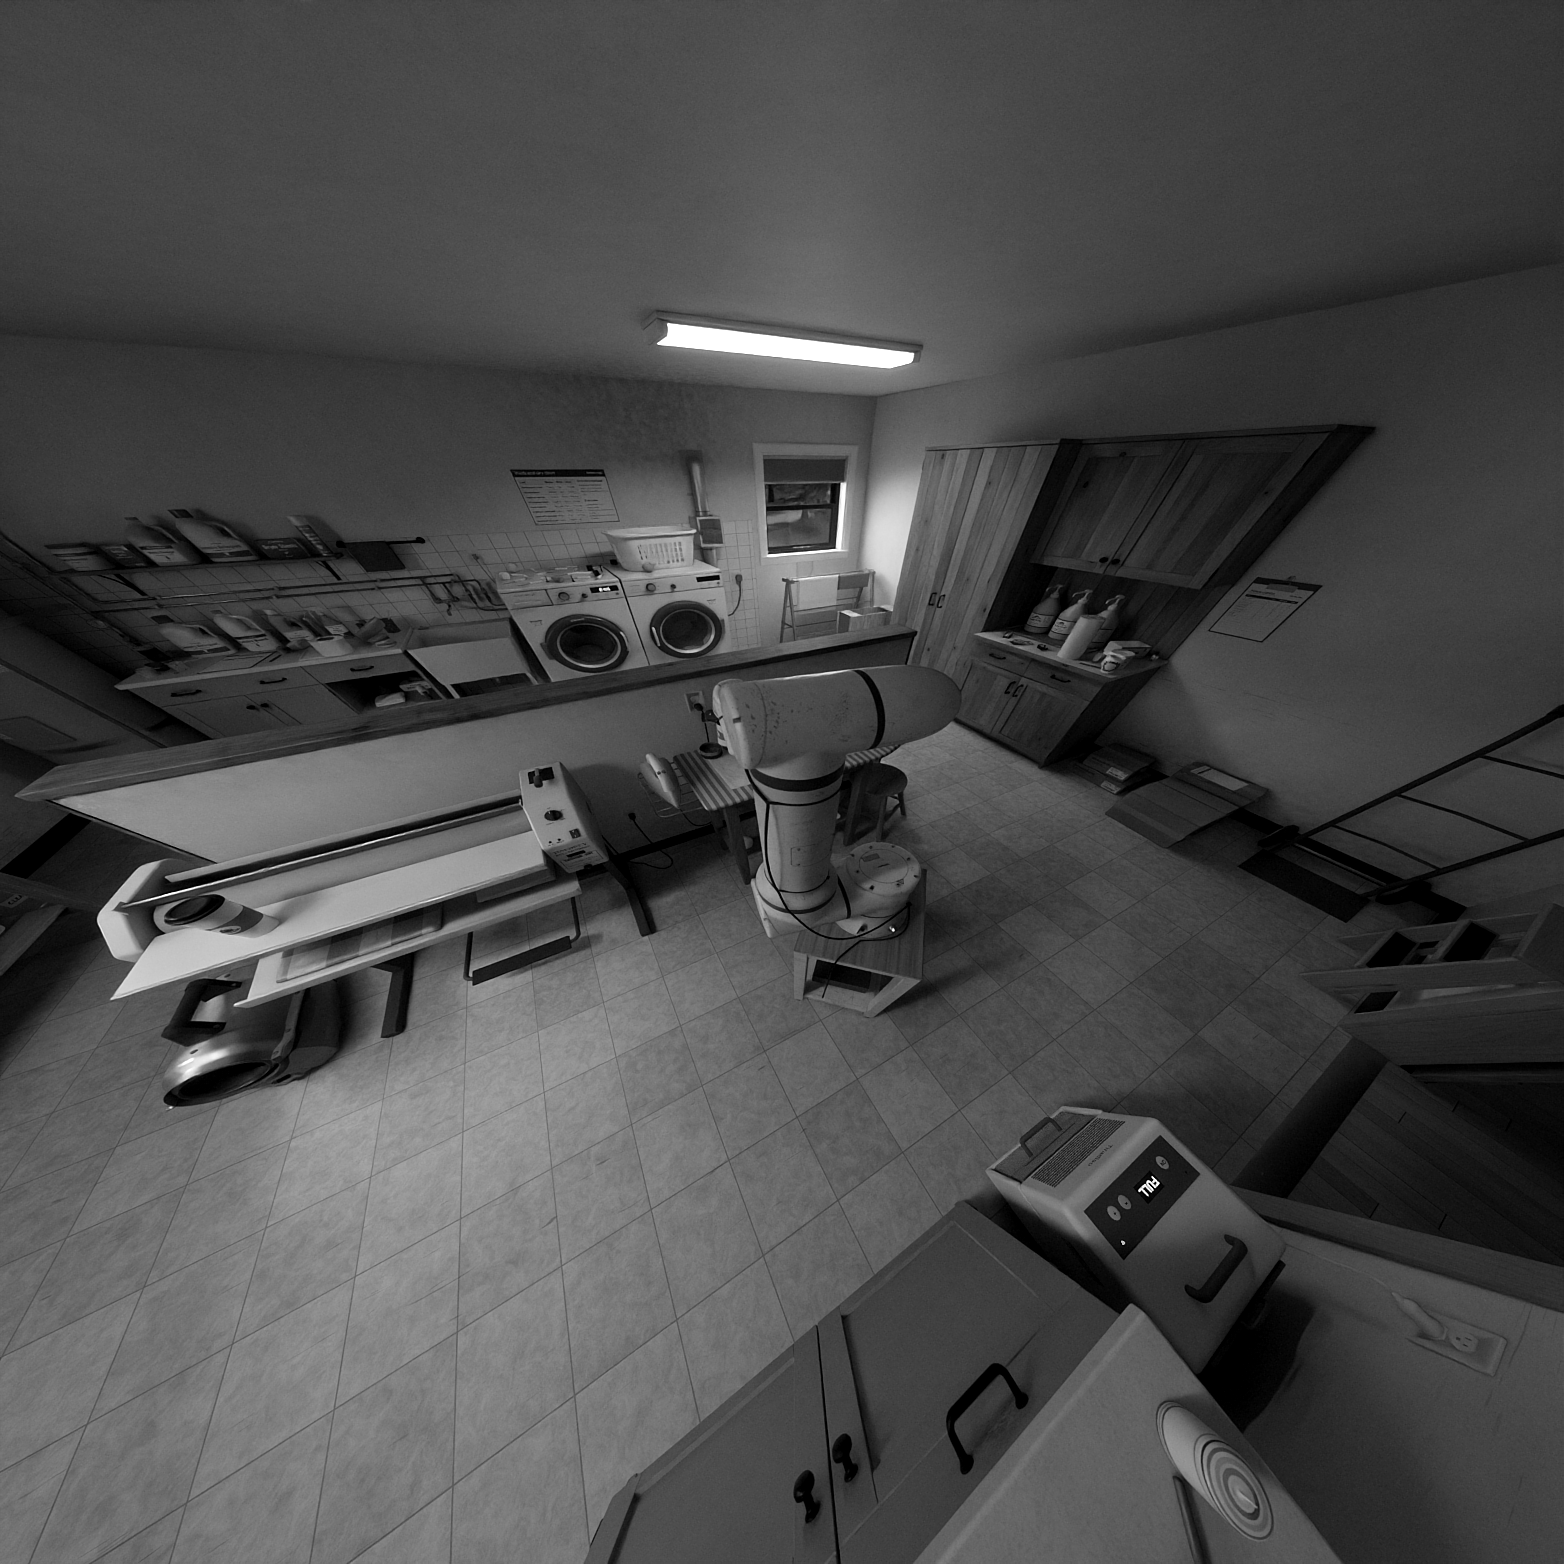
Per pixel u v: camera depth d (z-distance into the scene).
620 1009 1.512
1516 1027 1.105
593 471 2.660
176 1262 1.031
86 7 0.486
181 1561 0.747
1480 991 1.244
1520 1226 1.067
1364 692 1.728
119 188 0.791
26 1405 0.873
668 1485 0.717
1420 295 1.290
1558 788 1.455
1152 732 2.477
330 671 2.411
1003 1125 1.238
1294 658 1.854
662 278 1.172
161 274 1.128
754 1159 1.180
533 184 0.788
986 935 1.744
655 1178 1.149
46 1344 0.935
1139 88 0.598
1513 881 1.620
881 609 3.797
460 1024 1.474
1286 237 0.987
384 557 2.471
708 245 1.004
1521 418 1.245
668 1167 1.167
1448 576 1.455
